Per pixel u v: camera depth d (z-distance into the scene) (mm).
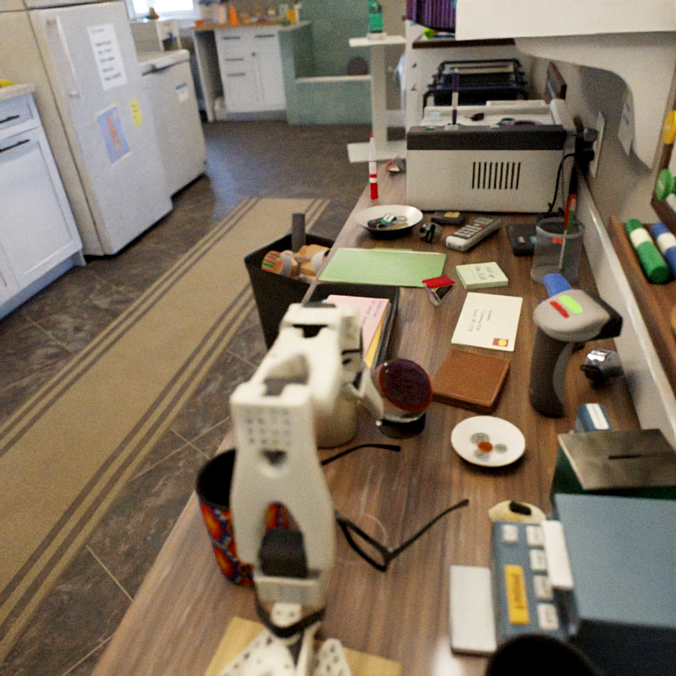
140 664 490
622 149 940
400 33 4915
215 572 562
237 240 3233
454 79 1274
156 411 1981
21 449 1858
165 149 3763
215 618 521
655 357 688
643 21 663
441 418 732
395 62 5048
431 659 478
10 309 2684
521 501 611
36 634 1320
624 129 927
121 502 1645
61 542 1533
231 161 4660
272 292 1780
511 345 855
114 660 494
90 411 2003
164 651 498
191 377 2140
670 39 684
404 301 994
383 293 982
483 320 919
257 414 364
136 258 3118
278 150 4859
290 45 5251
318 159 4547
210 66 5936
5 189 2521
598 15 670
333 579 547
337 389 415
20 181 2601
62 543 1530
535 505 606
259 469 380
